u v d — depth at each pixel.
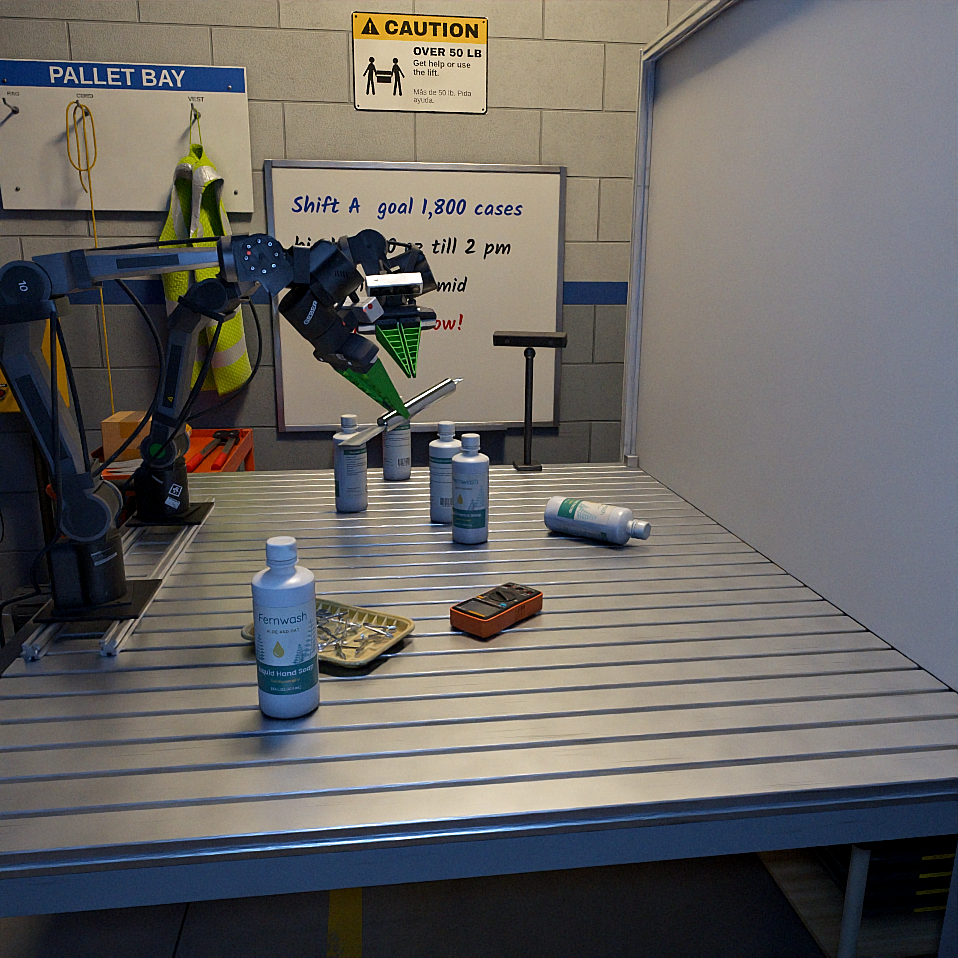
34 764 0.762
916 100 0.944
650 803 0.713
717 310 1.499
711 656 0.987
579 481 1.825
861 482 1.071
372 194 2.596
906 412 0.977
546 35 2.562
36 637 0.986
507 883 1.812
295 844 0.675
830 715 0.855
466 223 2.654
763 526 1.344
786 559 1.272
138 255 0.981
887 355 1.010
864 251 1.051
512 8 2.531
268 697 0.836
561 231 2.695
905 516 0.984
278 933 1.671
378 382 1.112
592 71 2.605
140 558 1.316
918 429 0.956
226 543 1.392
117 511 1.087
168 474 1.431
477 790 0.728
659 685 0.926
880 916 1.478
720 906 1.749
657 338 1.815
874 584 1.049
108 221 2.527
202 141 2.487
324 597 1.161
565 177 2.655
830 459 1.142
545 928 1.687
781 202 1.258
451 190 2.624
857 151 1.060
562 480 1.834
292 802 0.710
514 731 0.822
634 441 1.981
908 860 1.427
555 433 2.876
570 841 0.718
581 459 2.912
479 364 2.770
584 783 0.738
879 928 1.451
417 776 0.748
